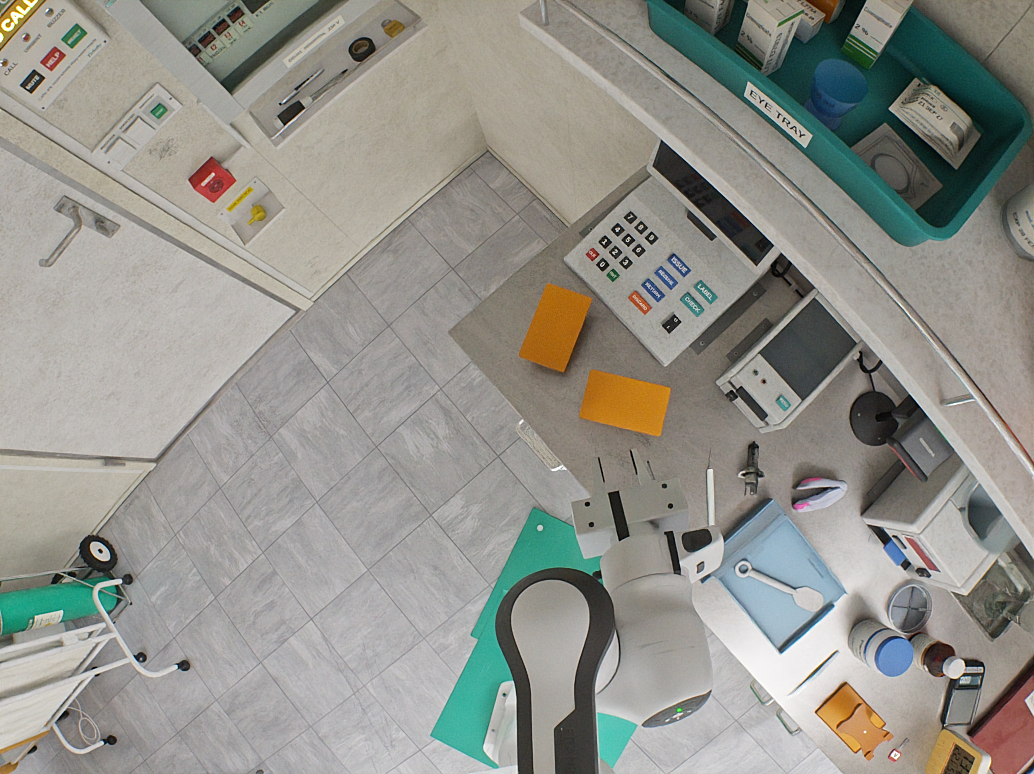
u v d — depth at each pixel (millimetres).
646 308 893
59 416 1366
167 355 1588
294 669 1802
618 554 547
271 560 1868
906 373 366
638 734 1661
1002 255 368
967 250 372
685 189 811
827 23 407
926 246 376
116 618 1883
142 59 846
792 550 830
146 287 1316
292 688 1792
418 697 1749
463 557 1806
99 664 1878
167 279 1358
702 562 548
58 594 1591
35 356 1149
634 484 891
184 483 1946
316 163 1461
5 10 546
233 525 1901
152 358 1540
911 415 685
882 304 374
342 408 1921
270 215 1391
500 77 1362
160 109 953
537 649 410
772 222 391
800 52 407
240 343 1849
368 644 1792
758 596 825
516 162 1865
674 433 896
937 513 671
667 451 893
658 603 498
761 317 908
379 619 1801
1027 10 292
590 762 359
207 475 1940
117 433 1653
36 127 767
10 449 1271
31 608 1444
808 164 395
